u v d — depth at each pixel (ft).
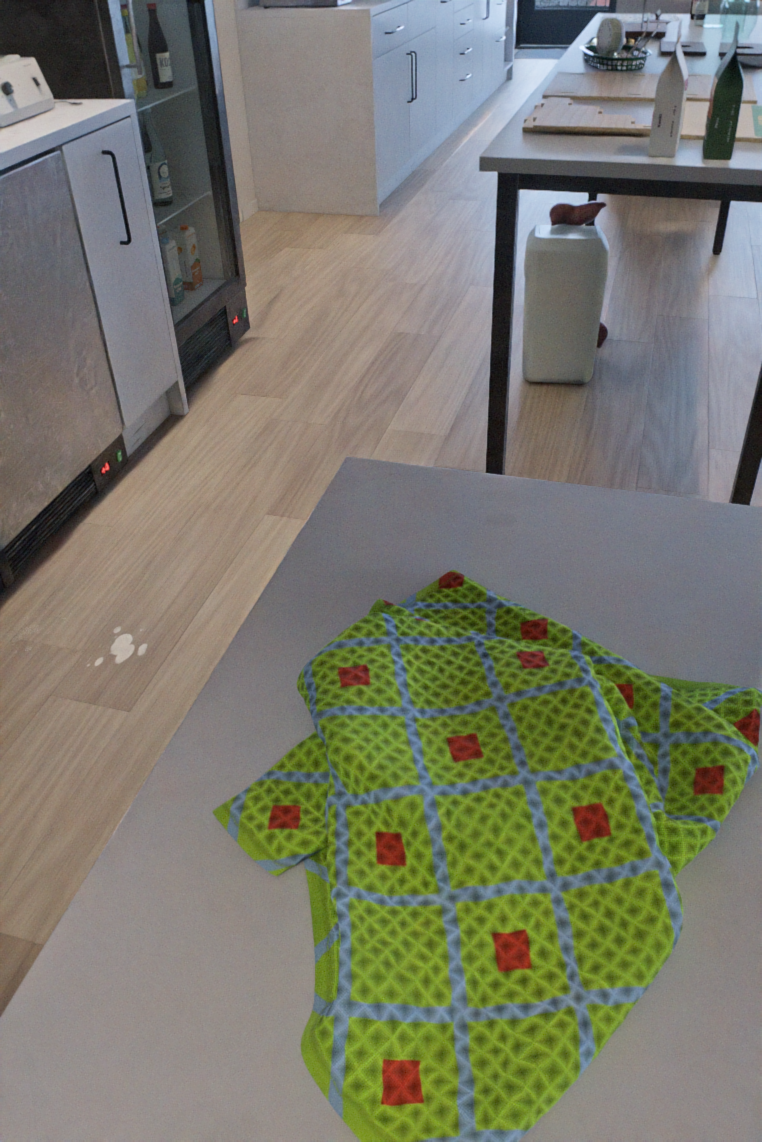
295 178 14.429
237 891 1.495
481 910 1.385
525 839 1.446
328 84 13.408
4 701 6.011
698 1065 1.244
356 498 2.434
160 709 5.907
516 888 1.400
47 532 7.329
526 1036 1.254
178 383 8.953
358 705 1.629
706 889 1.465
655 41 9.174
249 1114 1.216
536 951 1.348
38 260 6.623
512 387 9.419
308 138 13.982
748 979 1.340
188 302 9.808
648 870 1.390
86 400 7.497
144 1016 1.330
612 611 2.028
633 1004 1.280
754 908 1.434
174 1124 1.208
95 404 7.633
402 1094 1.209
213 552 7.277
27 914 4.736
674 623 1.988
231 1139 1.191
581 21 28.535
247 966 1.389
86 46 7.355
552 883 1.412
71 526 7.649
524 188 5.567
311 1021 1.299
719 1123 1.182
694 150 5.386
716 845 1.531
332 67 13.244
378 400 9.287
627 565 2.159
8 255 6.300
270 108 13.863
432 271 12.289
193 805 1.640
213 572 7.065
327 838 1.519
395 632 1.791
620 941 1.334
